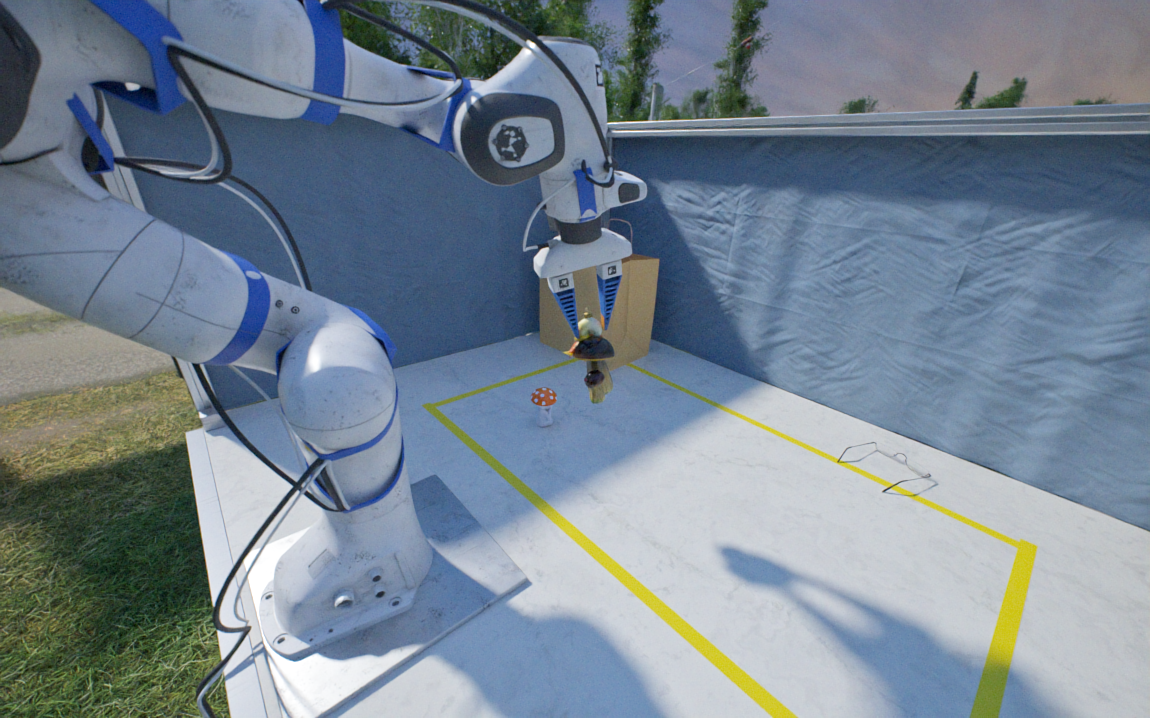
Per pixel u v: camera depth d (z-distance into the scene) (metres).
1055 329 0.840
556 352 1.454
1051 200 0.800
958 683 0.554
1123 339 0.777
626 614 0.619
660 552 0.721
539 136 0.454
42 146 0.328
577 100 0.432
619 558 0.707
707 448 0.994
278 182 0.968
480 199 1.295
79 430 2.201
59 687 1.171
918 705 0.529
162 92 0.332
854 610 0.640
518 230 1.413
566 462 0.926
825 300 1.129
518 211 1.388
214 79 0.340
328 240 1.066
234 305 0.410
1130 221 0.741
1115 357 0.789
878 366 1.079
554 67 0.442
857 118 0.942
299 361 0.423
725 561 0.710
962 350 0.953
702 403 1.183
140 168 0.409
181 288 0.381
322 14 0.386
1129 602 0.673
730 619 0.619
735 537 0.757
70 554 1.546
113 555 1.550
